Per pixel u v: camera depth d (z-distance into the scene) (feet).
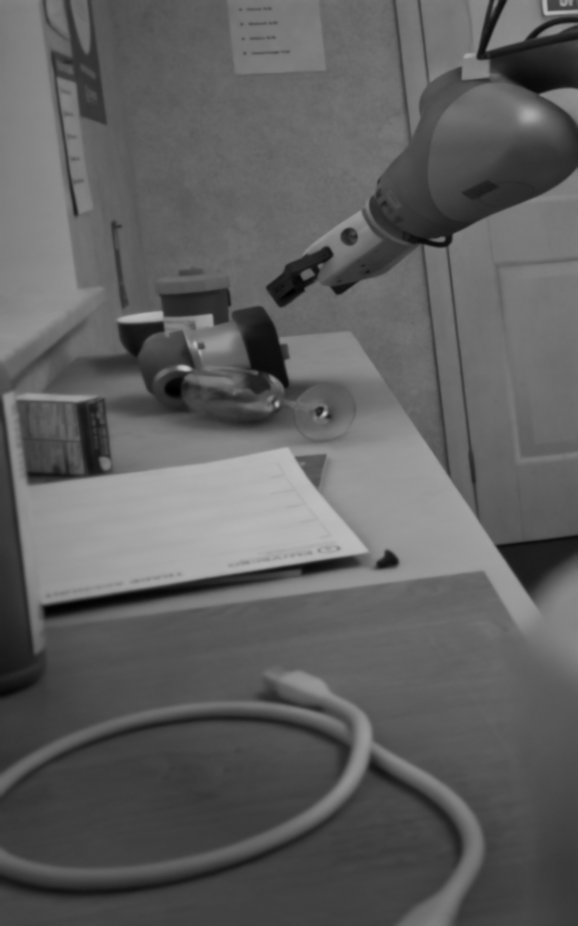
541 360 10.697
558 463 10.738
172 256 10.142
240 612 2.211
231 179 10.199
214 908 1.329
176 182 10.128
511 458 10.668
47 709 1.866
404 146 10.424
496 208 3.896
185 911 1.328
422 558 2.444
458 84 3.889
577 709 0.210
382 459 3.303
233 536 2.619
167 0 10.071
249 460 3.283
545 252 10.660
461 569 2.360
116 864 1.429
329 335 5.942
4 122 6.145
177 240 10.144
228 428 3.876
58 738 1.765
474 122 3.706
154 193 10.102
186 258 10.160
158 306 10.136
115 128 9.051
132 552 2.563
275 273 10.282
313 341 5.769
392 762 1.576
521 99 3.731
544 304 10.686
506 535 10.682
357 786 1.561
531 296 10.665
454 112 3.765
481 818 1.464
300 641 2.053
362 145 10.366
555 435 10.739
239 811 1.523
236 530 2.666
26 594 1.943
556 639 0.230
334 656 1.978
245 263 10.239
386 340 10.451
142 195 10.087
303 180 10.295
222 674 1.942
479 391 10.603
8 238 6.166
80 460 3.353
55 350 5.393
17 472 1.943
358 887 1.346
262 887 1.360
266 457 3.291
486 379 10.610
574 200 10.687
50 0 6.524
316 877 1.371
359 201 10.377
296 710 1.747
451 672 1.882
